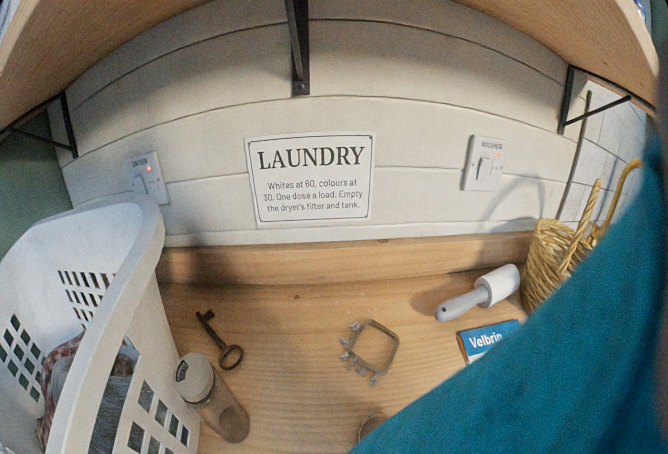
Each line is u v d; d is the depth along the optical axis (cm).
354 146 33.6
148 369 14.2
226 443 23.1
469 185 36.5
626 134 26.9
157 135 30.2
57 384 12.0
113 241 20.0
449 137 33.6
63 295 22.2
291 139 32.5
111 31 14.1
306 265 42.0
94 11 7.9
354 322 37.9
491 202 39.9
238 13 23.5
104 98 24.7
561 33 14.3
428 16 24.6
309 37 26.2
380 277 44.4
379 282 44.4
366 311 39.7
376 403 28.2
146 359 14.1
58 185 27.6
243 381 30.1
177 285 42.9
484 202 39.8
